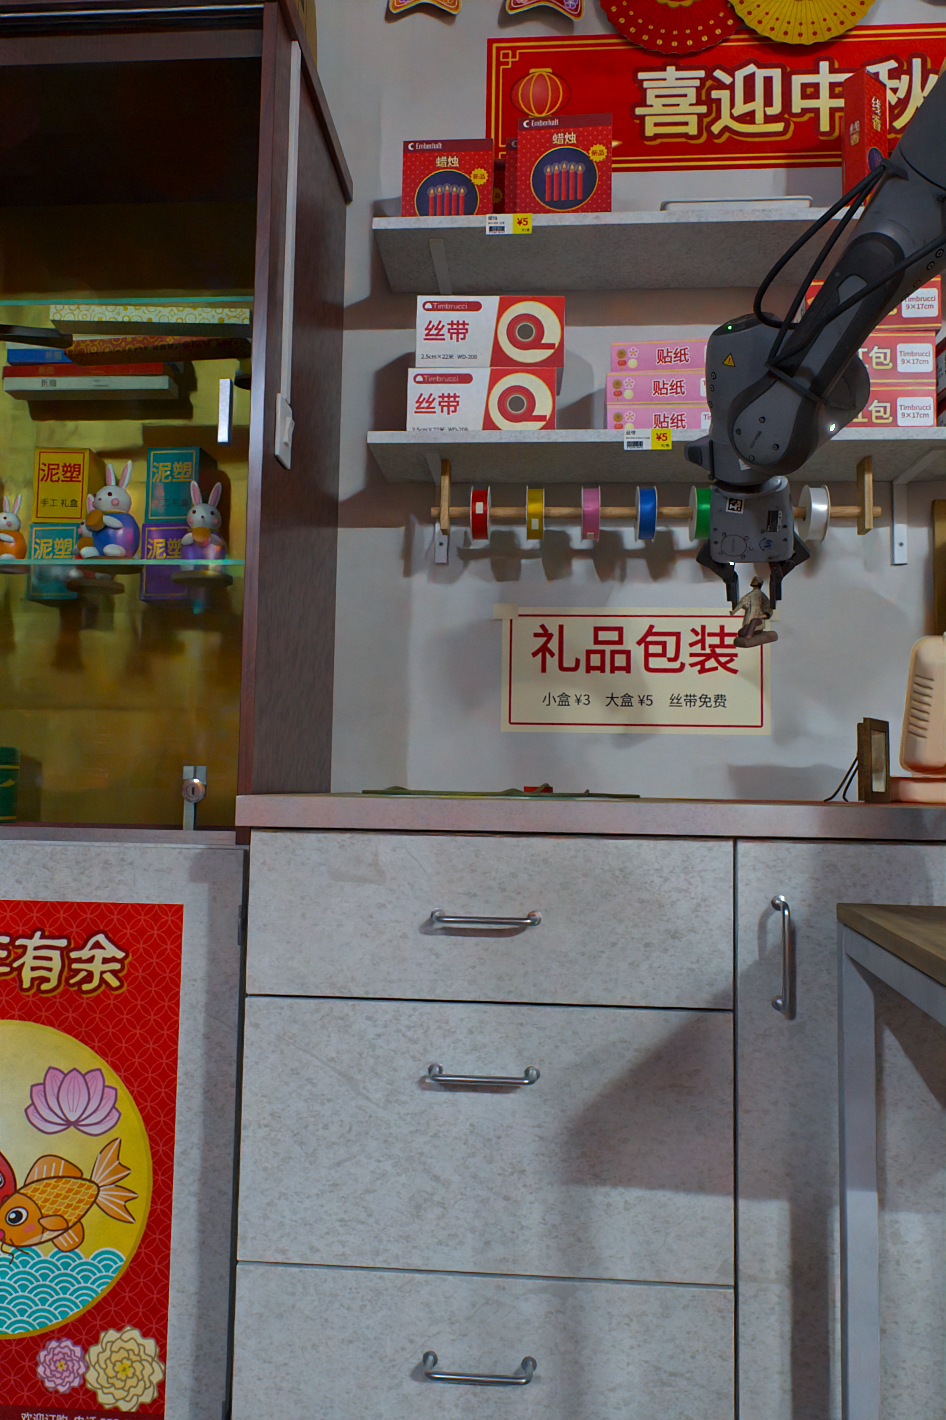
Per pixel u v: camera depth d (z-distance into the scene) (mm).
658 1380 998
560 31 1742
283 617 1357
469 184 1607
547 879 1043
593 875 1040
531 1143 1024
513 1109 1027
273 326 1292
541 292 1710
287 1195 1036
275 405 1306
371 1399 1016
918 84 1687
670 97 1715
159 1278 1166
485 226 1514
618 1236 1011
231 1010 1185
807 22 1683
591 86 1726
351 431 1714
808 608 1639
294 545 1411
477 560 1683
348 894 1055
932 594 1627
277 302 1310
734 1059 1032
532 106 1731
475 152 1610
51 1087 1192
